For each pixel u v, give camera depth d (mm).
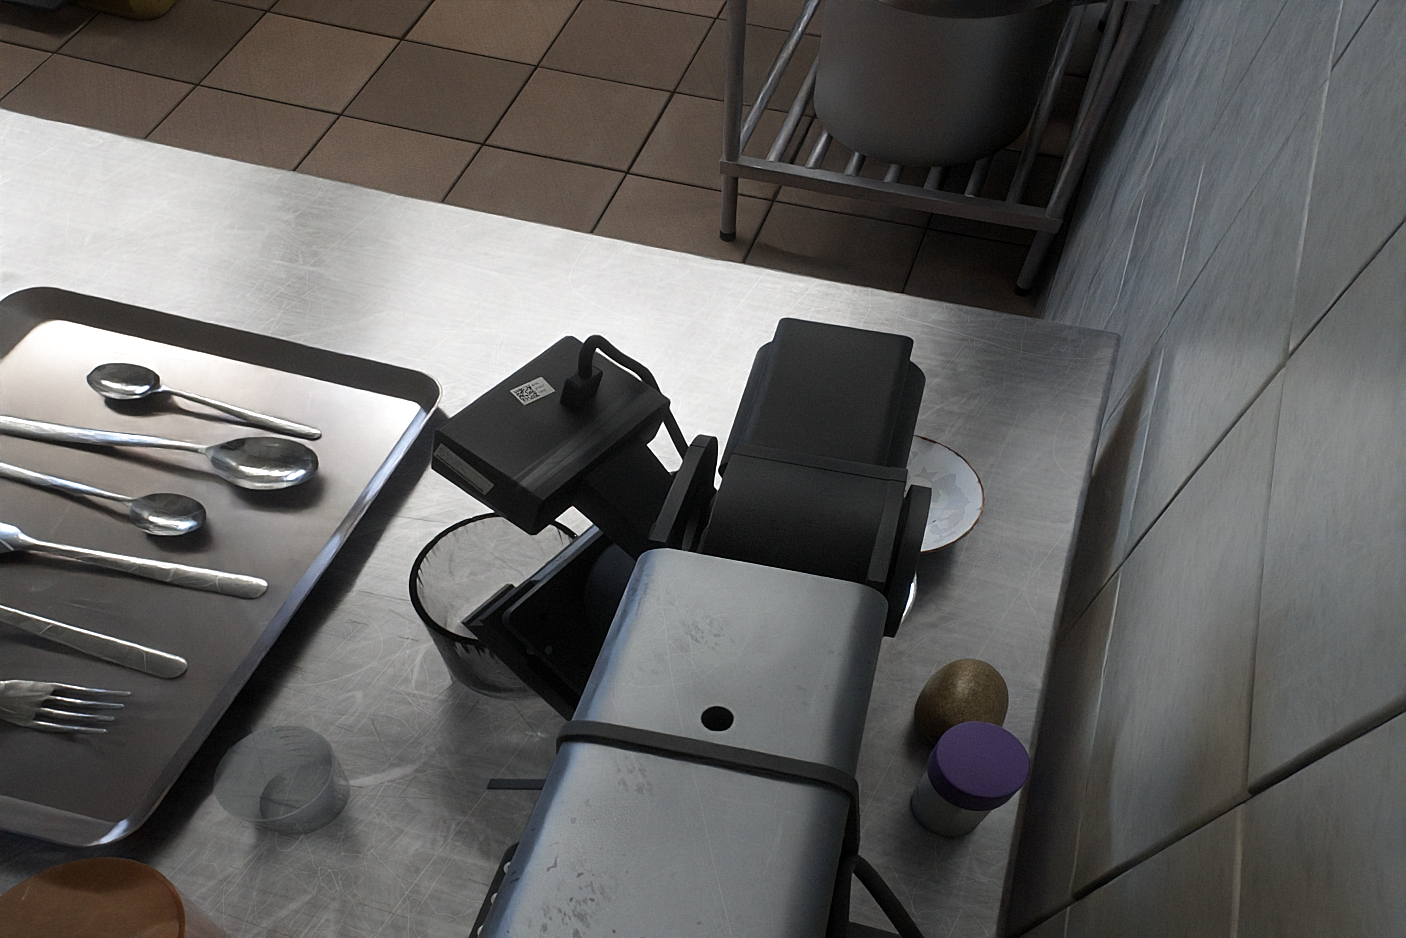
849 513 302
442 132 2174
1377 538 338
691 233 2033
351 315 774
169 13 2350
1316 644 356
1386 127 465
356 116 2194
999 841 579
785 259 1998
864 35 1682
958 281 1971
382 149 2144
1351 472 373
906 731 610
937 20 1609
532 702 617
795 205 2079
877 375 395
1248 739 390
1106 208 1424
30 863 571
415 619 644
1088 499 830
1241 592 438
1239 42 888
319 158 2126
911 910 560
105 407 723
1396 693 300
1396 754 291
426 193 2080
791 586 283
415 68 2277
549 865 233
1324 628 354
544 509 393
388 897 561
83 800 585
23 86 2213
